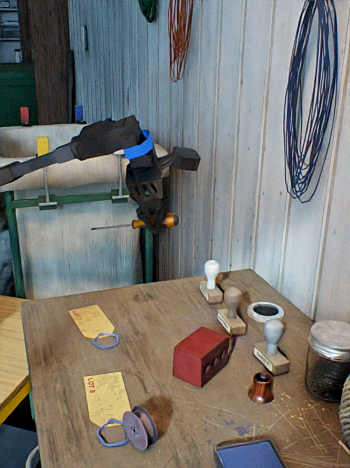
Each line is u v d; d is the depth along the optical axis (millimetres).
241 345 821
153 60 1691
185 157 892
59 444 619
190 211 1520
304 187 854
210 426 648
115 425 649
